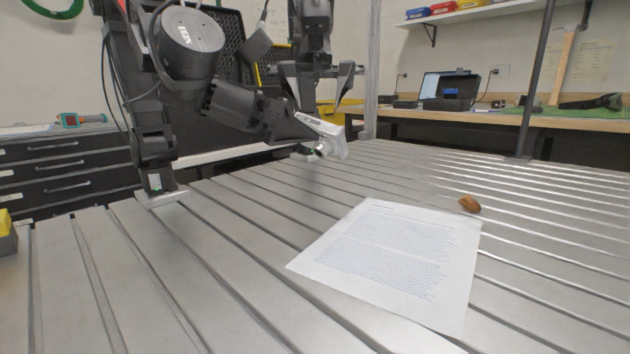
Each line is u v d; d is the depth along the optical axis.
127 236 0.487
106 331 0.284
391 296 0.318
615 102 1.167
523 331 0.275
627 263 0.363
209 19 0.301
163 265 0.385
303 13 0.419
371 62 1.088
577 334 0.265
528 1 1.423
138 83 0.517
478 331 0.271
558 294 0.315
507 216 0.495
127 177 1.317
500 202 0.552
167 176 0.591
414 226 0.469
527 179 0.672
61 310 0.312
